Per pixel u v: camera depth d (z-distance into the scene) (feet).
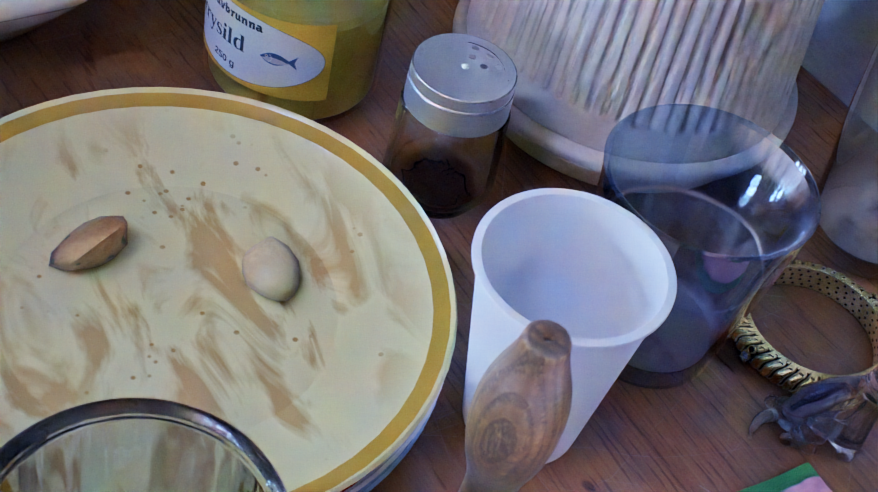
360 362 1.617
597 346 1.411
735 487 1.694
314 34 1.868
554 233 1.596
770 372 1.807
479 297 1.487
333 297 1.699
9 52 2.001
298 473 1.476
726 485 1.694
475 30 2.047
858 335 1.918
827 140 2.214
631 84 1.875
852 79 2.366
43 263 1.655
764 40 1.852
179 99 1.839
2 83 1.954
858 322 1.936
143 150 1.793
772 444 1.752
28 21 1.864
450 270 1.699
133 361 1.578
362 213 1.773
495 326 1.469
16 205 1.694
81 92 1.971
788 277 1.949
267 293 1.650
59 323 1.597
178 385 1.566
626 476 1.674
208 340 1.618
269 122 1.843
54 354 1.566
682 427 1.744
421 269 1.710
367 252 1.736
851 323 1.932
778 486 1.697
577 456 1.681
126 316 1.621
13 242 1.665
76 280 1.646
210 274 1.689
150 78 2.019
